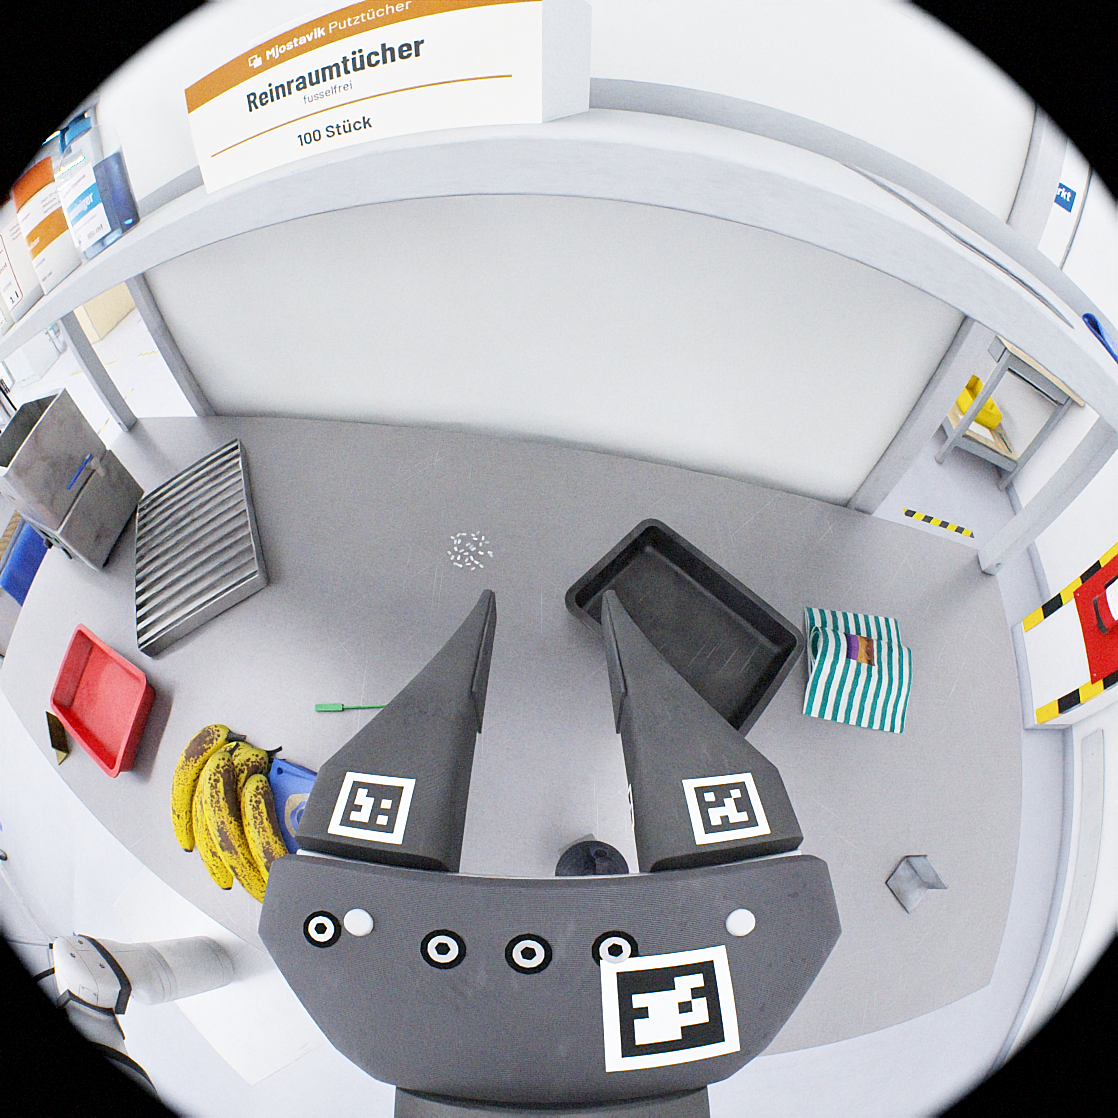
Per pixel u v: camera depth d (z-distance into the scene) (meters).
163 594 0.492
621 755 0.445
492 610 0.175
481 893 0.071
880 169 0.199
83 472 0.453
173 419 0.733
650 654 0.147
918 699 0.461
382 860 0.086
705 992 0.052
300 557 0.558
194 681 0.462
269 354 0.618
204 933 0.386
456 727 0.118
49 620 0.483
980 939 0.266
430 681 0.133
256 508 0.601
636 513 0.596
